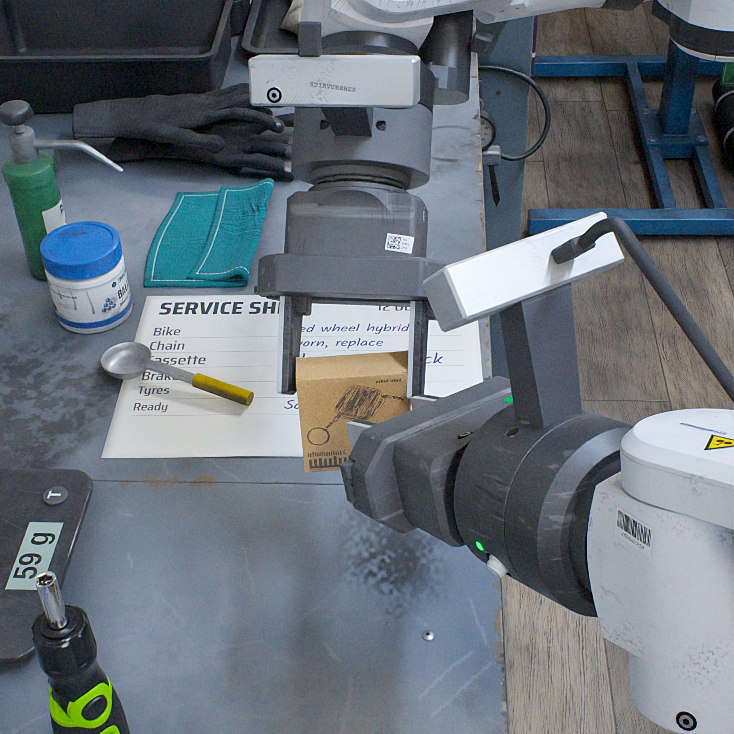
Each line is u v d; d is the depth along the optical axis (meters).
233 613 0.791
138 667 0.760
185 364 0.995
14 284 1.092
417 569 0.815
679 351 2.485
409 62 0.620
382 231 0.721
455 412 0.626
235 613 0.791
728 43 0.808
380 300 0.752
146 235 1.149
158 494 0.879
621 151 3.131
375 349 1.002
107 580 0.817
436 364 0.985
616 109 3.310
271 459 0.904
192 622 0.787
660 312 2.590
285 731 0.721
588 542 0.497
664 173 2.916
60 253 0.997
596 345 2.508
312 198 0.729
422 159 0.730
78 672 0.613
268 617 0.788
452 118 1.314
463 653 0.761
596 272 0.534
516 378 0.543
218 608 0.795
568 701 1.837
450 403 0.637
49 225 1.060
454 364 0.985
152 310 1.055
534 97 3.381
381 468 0.608
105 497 0.878
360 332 1.021
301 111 0.732
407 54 0.727
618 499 0.473
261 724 0.725
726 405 2.351
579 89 3.410
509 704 1.836
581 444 0.514
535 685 1.861
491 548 0.548
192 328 1.033
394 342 1.009
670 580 0.459
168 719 0.730
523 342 0.527
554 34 3.698
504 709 0.728
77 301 1.007
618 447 0.516
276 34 1.488
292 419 0.937
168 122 1.234
